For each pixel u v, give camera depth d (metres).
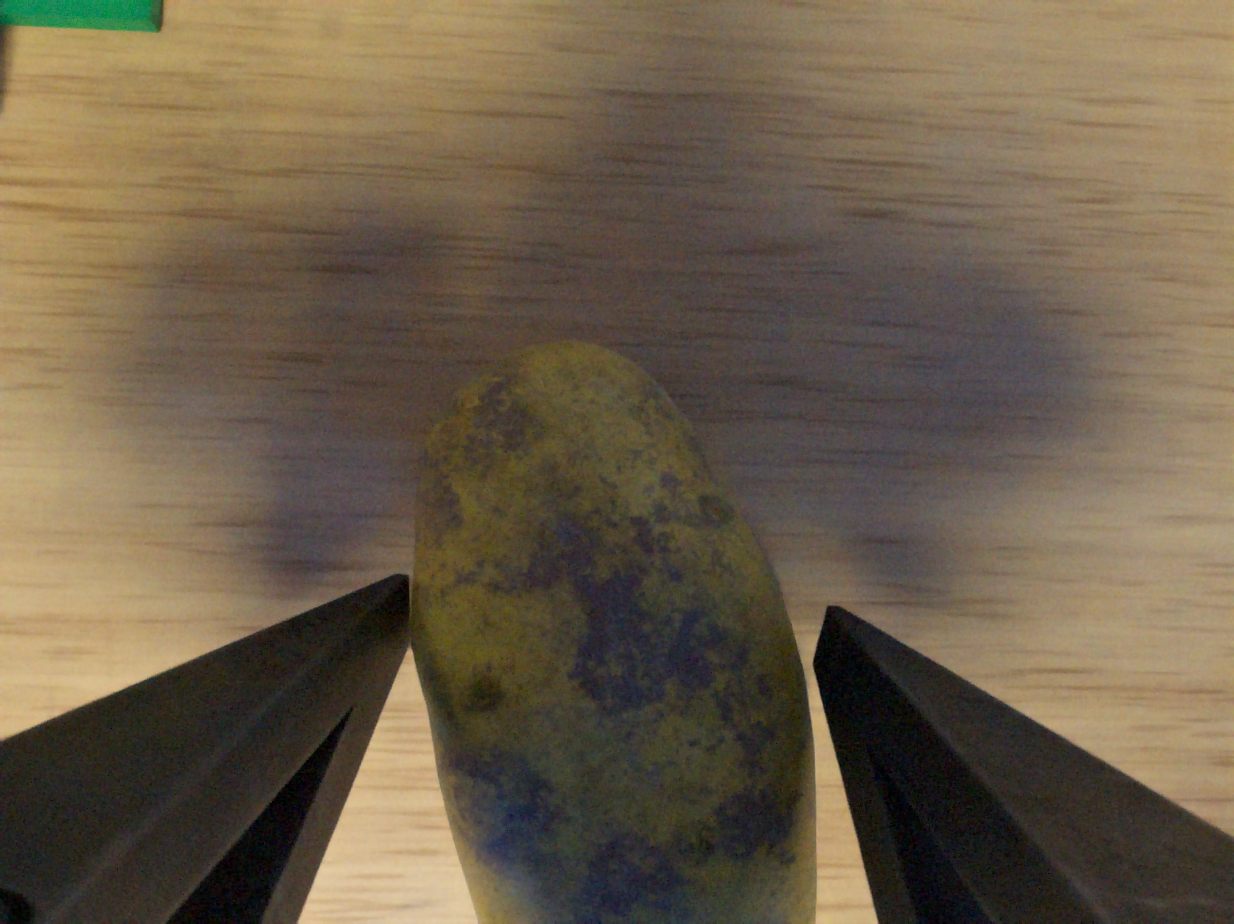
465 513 0.096
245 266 0.128
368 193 0.131
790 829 0.094
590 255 0.132
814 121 0.137
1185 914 0.055
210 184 0.129
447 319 0.130
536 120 0.134
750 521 0.129
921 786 0.080
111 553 0.122
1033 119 0.140
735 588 0.097
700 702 0.092
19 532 0.122
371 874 0.120
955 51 0.141
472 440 0.099
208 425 0.125
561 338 0.131
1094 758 0.073
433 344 0.129
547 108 0.134
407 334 0.129
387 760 0.122
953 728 0.077
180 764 0.063
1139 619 0.132
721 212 0.135
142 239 0.128
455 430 0.101
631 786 0.089
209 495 0.124
